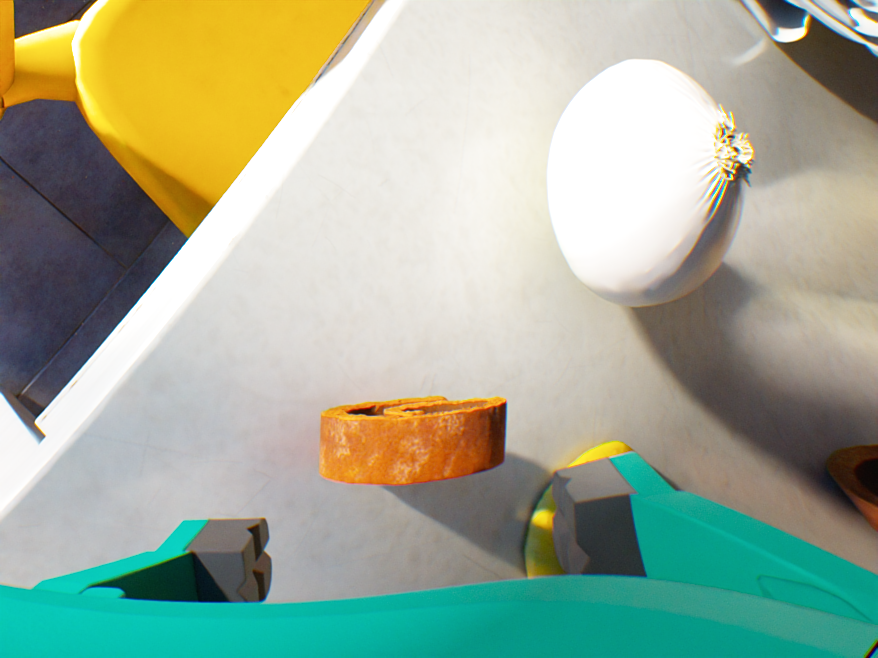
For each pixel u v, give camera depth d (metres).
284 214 0.195
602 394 0.195
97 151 0.977
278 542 0.158
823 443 0.209
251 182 0.266
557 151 0.196
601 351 0.201
